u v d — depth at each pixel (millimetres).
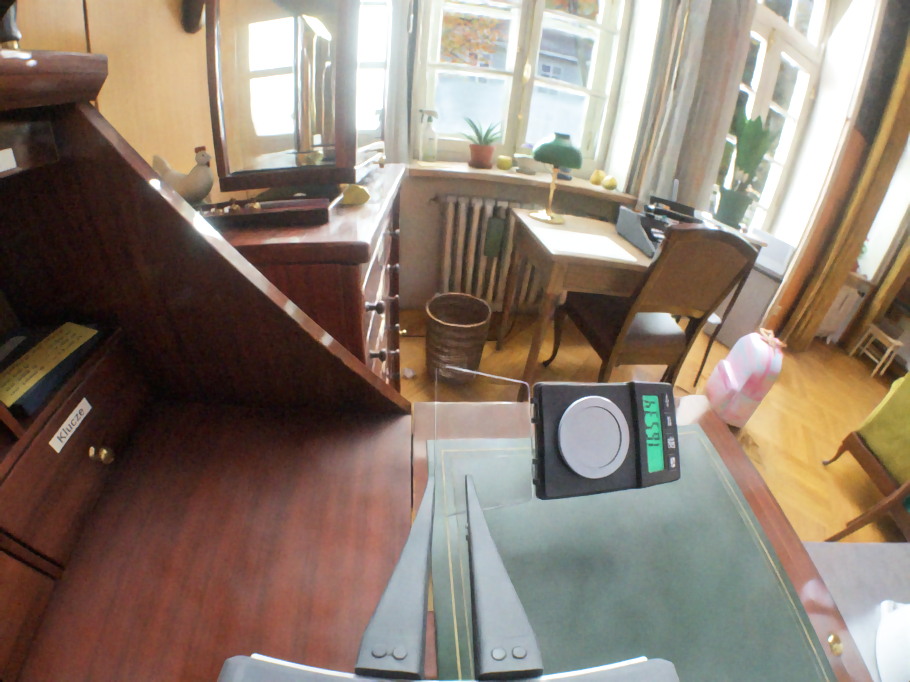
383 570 193
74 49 178
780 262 1520
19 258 155
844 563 232
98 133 125
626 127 1344
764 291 1629
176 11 319
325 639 150
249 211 314
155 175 163
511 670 69
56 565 122
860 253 1739
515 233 1309
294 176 403
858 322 2107
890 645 119
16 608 74
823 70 1047
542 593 187
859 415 1437
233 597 157
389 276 842
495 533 224
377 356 524
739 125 915
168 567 158
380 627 83
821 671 102
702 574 190
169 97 396
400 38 927
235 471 234
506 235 1561
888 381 1888
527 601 183
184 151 486
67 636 91
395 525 222
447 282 1680
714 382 1449
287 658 135
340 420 295
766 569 183
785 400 1529
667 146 1186
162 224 176
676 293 902
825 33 900
